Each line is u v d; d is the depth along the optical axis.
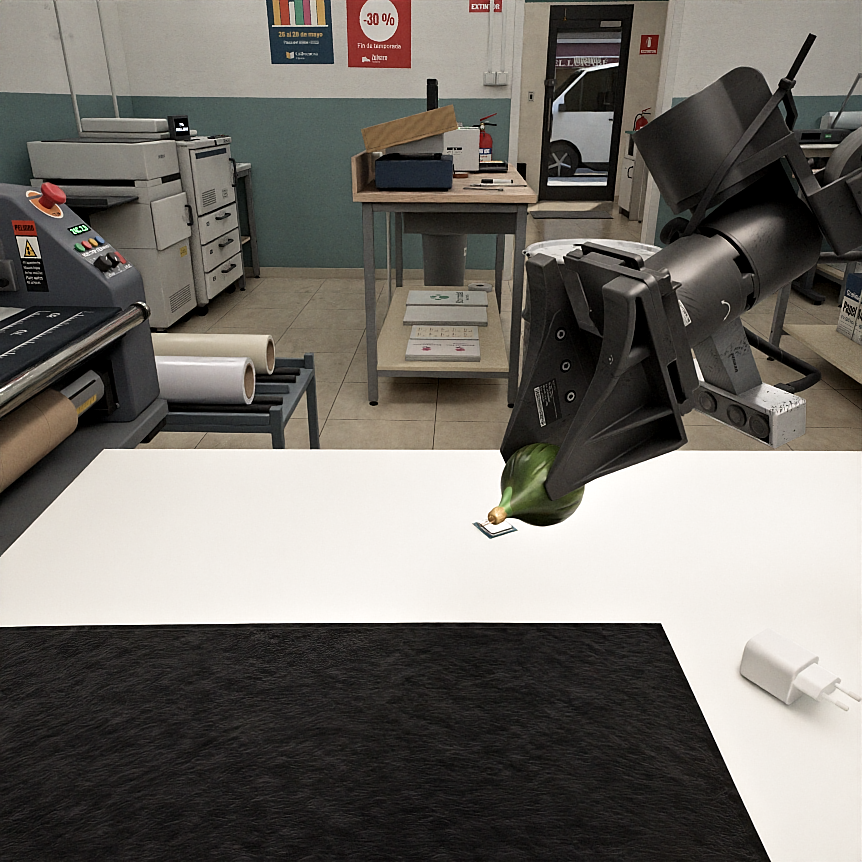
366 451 1.039
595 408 0.391
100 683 0.619
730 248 0.410
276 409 1.700
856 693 0.618
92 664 0.640
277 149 5.266
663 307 0.368
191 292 4.405
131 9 4.963
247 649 0.657
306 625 0.686
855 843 0.495
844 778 0.541
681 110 0.402
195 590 0.743
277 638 0.670
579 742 0.562
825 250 5.394
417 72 5.036
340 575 0.766
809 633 0.686
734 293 0.411
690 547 0.816
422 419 3.099
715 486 0.947
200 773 0.537
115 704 0.598
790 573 0.773
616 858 0.478
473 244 5.471
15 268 1.250
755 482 0.957
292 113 5.169
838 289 5.253
